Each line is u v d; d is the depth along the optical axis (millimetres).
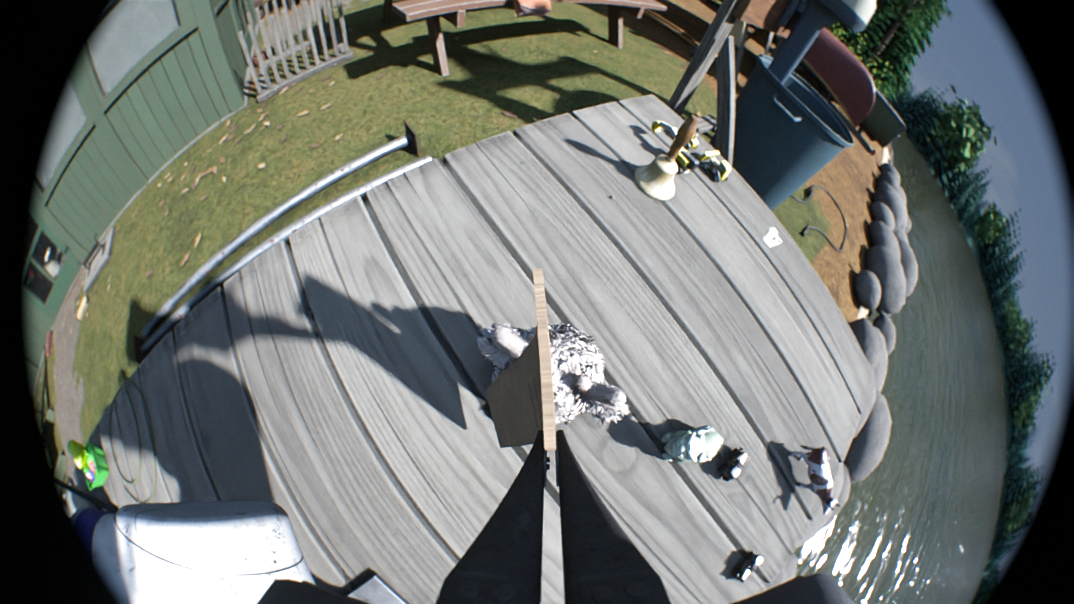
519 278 437
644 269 485
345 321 366
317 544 246
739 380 445
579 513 82
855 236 1742
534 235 469
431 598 254
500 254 446
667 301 473
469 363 381
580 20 2068
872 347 1144
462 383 370
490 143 528
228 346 305
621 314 447
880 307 1609
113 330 486
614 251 487
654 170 522
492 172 502
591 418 383
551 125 578
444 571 274
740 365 455
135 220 695
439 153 1183
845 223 1741
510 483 335
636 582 51
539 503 91
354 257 401
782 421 432
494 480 333
